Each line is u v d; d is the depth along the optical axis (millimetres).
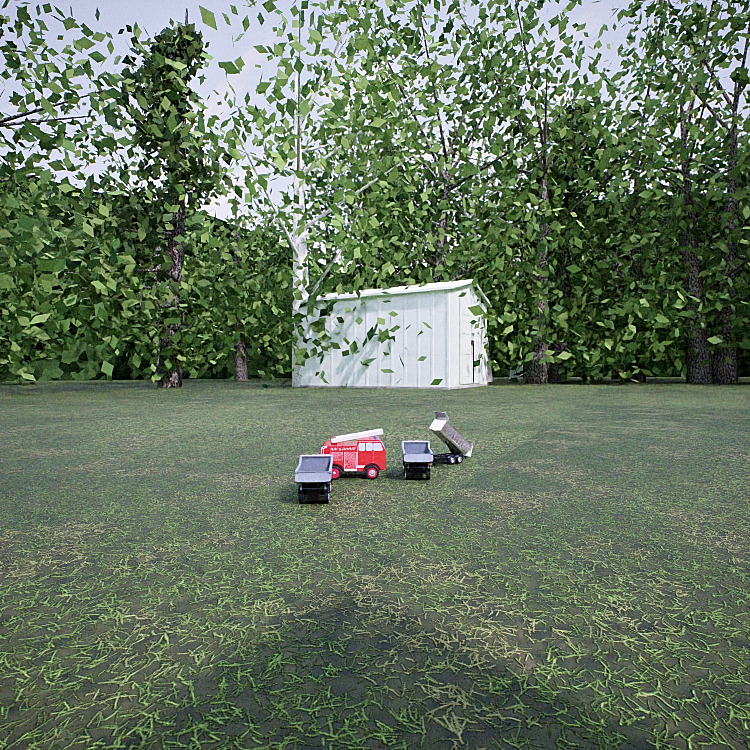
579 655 609
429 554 948
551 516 1192
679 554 942
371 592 785
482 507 1274
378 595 775
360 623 689
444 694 536
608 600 754
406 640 644
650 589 791
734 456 2013
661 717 499
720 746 459
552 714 504
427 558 927
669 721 493
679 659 599
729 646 626
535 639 645
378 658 604
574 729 483
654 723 490
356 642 640
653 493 1411
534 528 1102
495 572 862
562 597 765
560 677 565
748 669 578
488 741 467
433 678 564
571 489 1464
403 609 729
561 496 1382
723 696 530
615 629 669
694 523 1132
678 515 1196
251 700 527
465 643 637
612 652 615
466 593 780
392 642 640
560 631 665
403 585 811
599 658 602
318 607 736
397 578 838
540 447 2273
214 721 496
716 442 2407
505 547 984
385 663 594
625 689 543
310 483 1316
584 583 815
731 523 1131
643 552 953
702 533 1063
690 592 780
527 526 1116
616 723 490
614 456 2025
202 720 497
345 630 670
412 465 1596
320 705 519
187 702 524
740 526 1109
